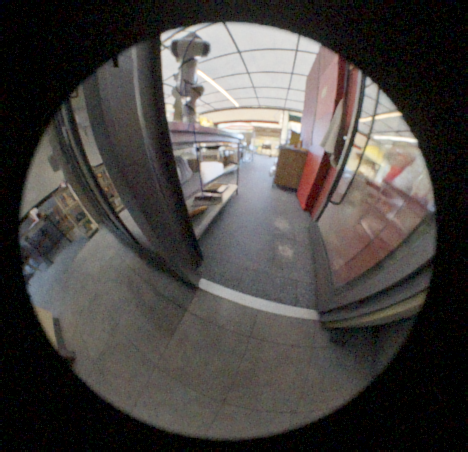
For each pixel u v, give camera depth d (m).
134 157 0.145
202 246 0.858
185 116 0.483
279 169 1.517
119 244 0.856
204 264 0.740
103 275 0.581
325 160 0.742
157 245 0.313
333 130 0.432
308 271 0.656
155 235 0.254
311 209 1.179
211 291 0.598
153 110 0.168
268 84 1.323
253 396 0.163
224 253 0.808
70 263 0.561
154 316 0.456
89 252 0.736
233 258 0.775
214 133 0.539
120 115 0.076
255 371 0.267
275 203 1.358
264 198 1.456
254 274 0.679
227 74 1.084
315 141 0.842
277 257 0.766
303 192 1.256
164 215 0.280
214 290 0.603
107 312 0.386
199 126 0.386
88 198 0.887
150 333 0.378
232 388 0.205
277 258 0.759
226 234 0.952
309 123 1.153
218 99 2.419
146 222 0.222
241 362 0.309
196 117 0.505
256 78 1.159
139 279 0.619
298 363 0.257
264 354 0.330
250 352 0.346
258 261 0.750
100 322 0.315
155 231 0.249
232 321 0.473
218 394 0.179
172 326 0.432
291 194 1.612
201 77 1.137
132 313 0.437
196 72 0.209
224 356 0.335
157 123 0.206
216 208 1.009
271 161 4.670
